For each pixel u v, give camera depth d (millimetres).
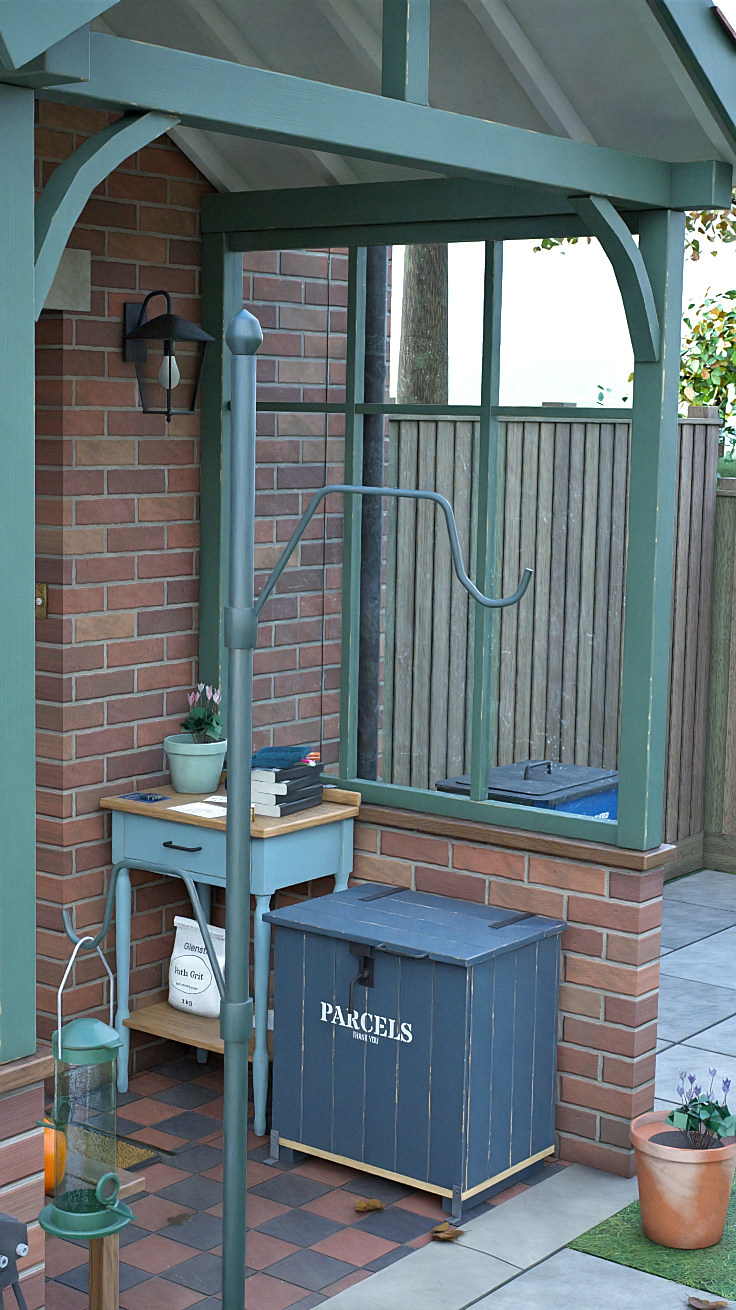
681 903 7362
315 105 3384
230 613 1929
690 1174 4253
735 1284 4136
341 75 4685
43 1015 5152
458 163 3731
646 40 4183
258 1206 4467
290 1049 4682
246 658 1938
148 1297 3998
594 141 4569
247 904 1975
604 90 4389
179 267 5185
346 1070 4581
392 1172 4526
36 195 4766
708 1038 5770
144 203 5060
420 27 3614
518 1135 4578
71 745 5036
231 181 5240
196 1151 4789
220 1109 5080
